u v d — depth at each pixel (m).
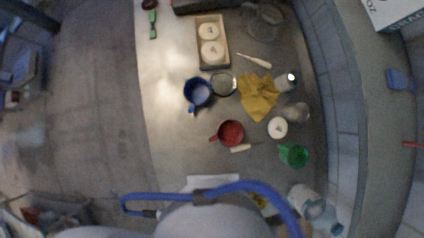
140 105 1.483
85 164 1.504
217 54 0.535
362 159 0.148
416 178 0.120
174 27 0.588
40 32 1.551
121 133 1.489
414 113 0.131
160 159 0.588
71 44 1.518
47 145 1.529
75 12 1.523
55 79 1.525
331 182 0.470
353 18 0.137
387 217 0.132
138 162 1.483
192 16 0.586
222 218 0.066
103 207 1.498
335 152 0.448
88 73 1.505
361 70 0.137
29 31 1.568
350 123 0.365
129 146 1.486
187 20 0.586
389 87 0.132
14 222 0.645
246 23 0.579
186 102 0.585
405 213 0.125
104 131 1.495
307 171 0.570
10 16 1.635
